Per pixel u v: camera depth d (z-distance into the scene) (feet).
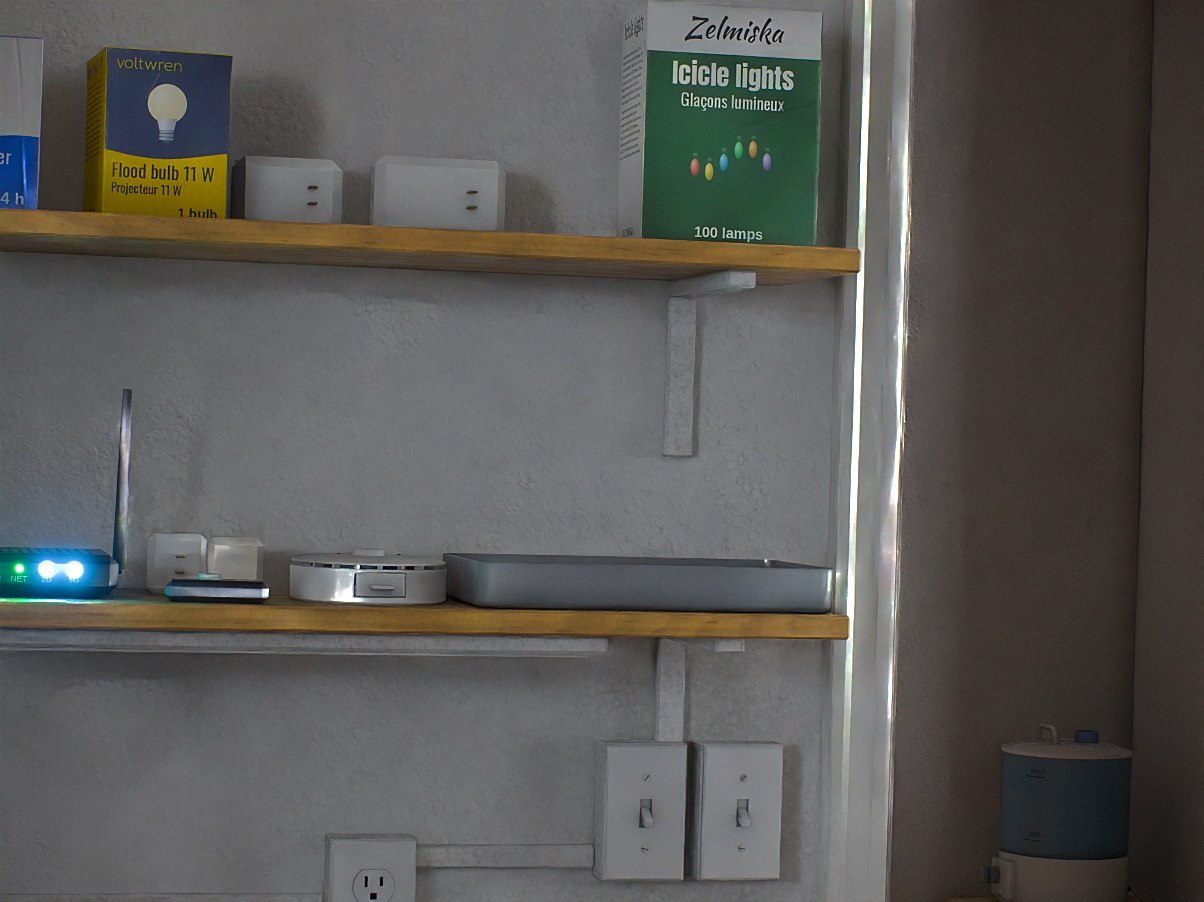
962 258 13.799
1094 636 13.973
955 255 13.790
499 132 7.950
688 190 7.650
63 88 7.672
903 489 13.737
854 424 8.135
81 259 7.686
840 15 8.178
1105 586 13.984
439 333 7.915
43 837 7.674
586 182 8.009
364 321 7.866
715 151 7.663
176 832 7.757
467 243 7.201
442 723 7.925
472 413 7.938
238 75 7.781
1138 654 13.990
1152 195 13.986
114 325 7.708
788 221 7.707
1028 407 13.883
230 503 7.785
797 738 8.165
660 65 7.633
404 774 7.902
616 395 8.034
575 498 8.008
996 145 13.835
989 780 13.851
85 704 7.698
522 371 7.970
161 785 7.747
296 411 7.825
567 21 7.993
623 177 7.847
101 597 7.244
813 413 8.168
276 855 7.821
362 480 7.868
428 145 7.904
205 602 7.157
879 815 8.185
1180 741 13.497
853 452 8.135
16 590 7.100
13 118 6.995
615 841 7.924
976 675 13.831
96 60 7.385
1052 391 13.912
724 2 8.098
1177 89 13.738
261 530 7.805
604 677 8.032
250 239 7.074
